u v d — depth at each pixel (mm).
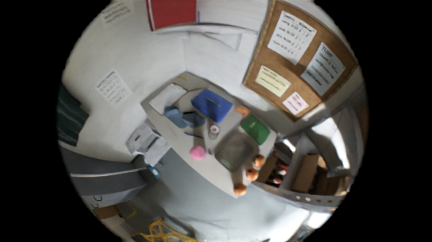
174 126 576
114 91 382
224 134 572
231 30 152
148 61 491
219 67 583
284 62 267
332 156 202
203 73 749
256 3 107
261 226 487
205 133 568
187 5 187
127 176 625
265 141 558
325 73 128
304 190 143
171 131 558
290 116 431
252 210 732
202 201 836
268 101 491
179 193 867
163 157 1098
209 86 766
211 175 447
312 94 243
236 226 569
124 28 142
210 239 382
